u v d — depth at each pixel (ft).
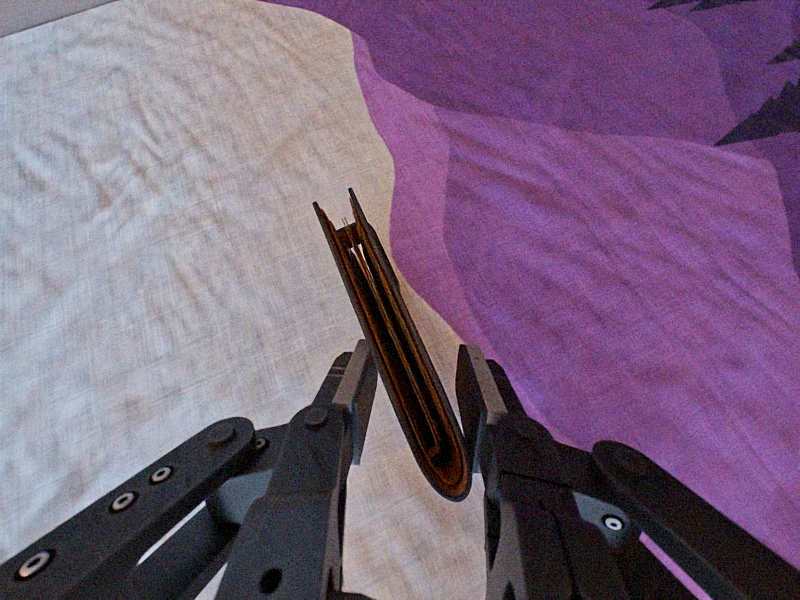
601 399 0.545
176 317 0.634
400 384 0.329
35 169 0.781
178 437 0.560
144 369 0.603
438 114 0.772
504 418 0.210
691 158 0.694
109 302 0.653
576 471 0.188
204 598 0.483
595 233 0.647
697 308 0.587
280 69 0.852
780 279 0.597
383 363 0.314
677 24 0.830
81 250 0.698
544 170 0.703
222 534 0.186
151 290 0.657
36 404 0.592
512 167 0.710
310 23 0.907
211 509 0.184
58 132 0.818
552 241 0.646
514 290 0.616
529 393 0.554
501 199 0.685
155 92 0.848
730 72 0.768
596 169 0.697
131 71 0.880
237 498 0.183
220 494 0.178
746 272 0.604
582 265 0.626
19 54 0.929
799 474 0.495
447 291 0.623
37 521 0.528
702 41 0.806
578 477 0.184
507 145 0.731
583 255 0.633
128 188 0.747
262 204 0.713
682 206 0.657
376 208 0.694
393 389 0.300
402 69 0.828
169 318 0.635
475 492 0.510
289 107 0.805
